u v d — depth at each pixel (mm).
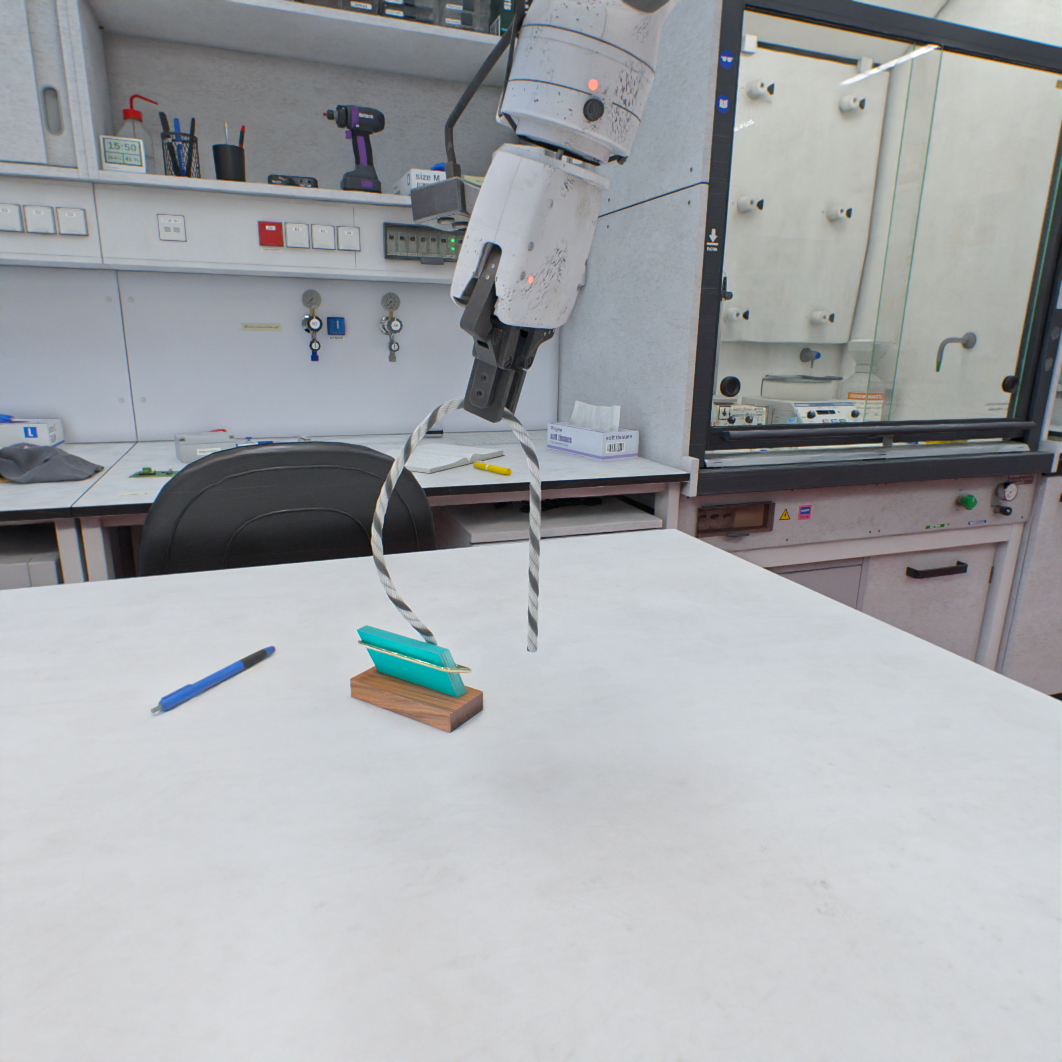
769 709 632
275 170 1950
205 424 1958
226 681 665
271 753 553
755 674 698
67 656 710
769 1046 330
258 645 743
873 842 466
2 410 1791
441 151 2083
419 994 353
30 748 553
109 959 369
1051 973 371
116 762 538
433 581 945
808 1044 331
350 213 1790
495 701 637
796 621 832
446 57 1870
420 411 2153
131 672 679
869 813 495
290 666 697
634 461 1751
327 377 2037
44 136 1538
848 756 563
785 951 382
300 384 2017
